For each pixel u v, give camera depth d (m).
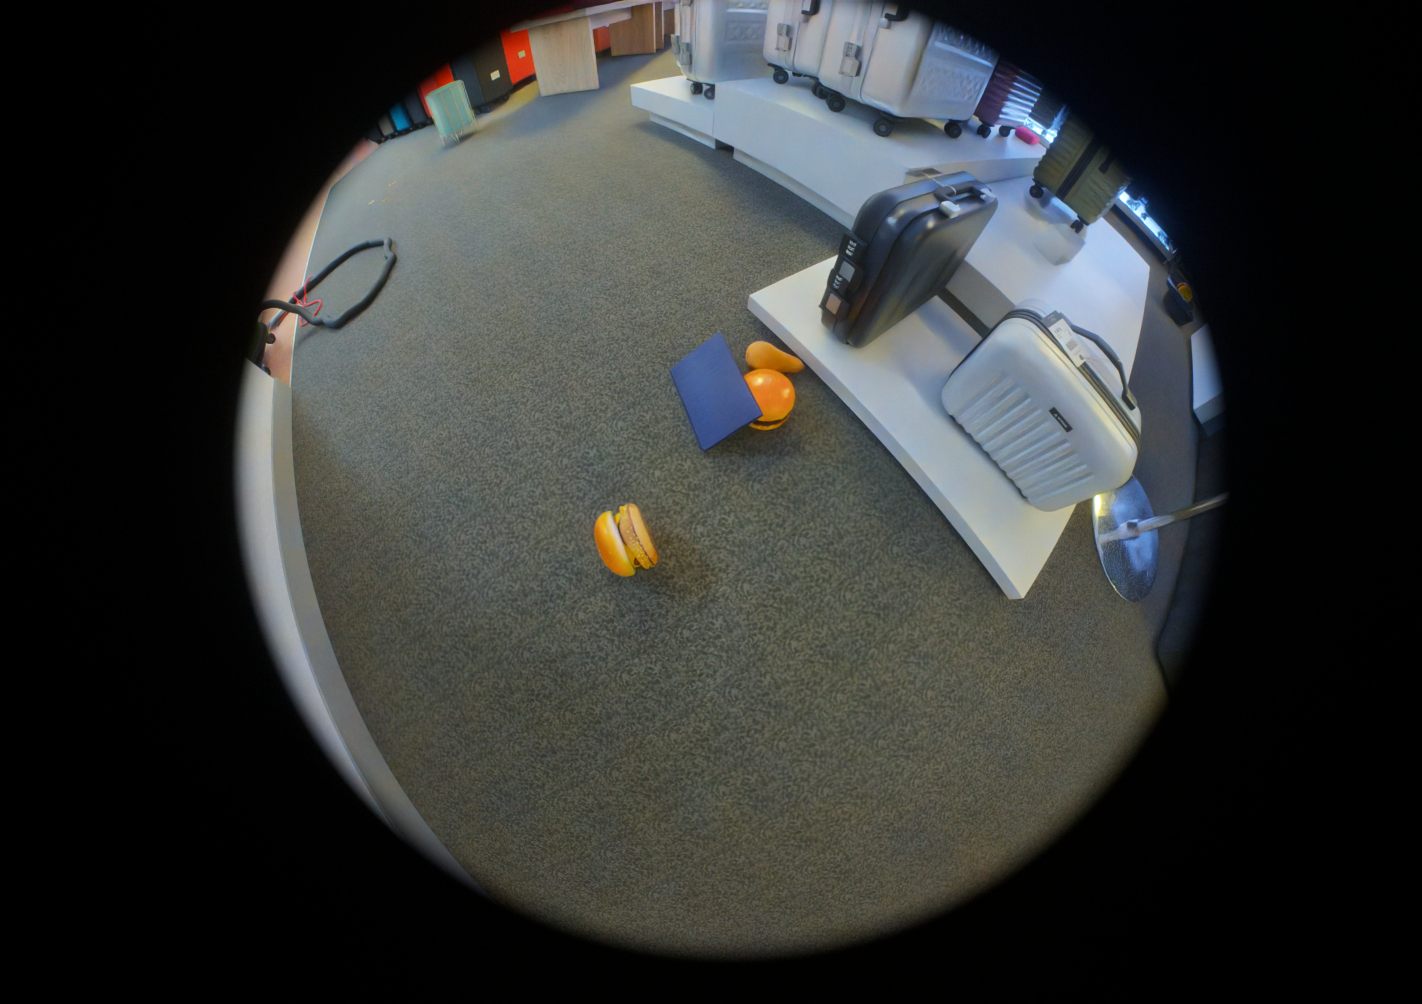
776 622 0.573
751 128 0.856
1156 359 0.965
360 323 0.746
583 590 0.570
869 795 0.470
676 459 0.659
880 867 0.410
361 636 0.486
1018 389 0.472
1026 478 0.555
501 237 0.866
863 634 0.572
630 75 1.559
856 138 0.664
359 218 0.977
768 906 0.379
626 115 1.229
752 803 0.463
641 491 0.635
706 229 0.892
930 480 0.615
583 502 0.621
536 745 0.470
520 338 0.735
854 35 0.475
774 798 0.467
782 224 0.921
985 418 0.558
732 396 0.634
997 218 0.792
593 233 0.871
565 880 0.372
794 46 0.636
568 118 1.233
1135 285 0.843
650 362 0.726
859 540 0.628
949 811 0.451
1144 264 0.978
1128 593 0.600
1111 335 0.673
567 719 0.493
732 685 0.534
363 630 0.491
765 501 0.642
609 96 1.363
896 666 0.554
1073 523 0.666
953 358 0.716
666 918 0.357
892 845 0.429
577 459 0.647
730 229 0.897
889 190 0.418
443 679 0.488
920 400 0.669
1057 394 0.419
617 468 0.646
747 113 0.820
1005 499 0.609
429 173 1.078
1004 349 0.452
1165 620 0.582
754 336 0.765
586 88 1.414
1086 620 0.586
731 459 0.665
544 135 1.155
